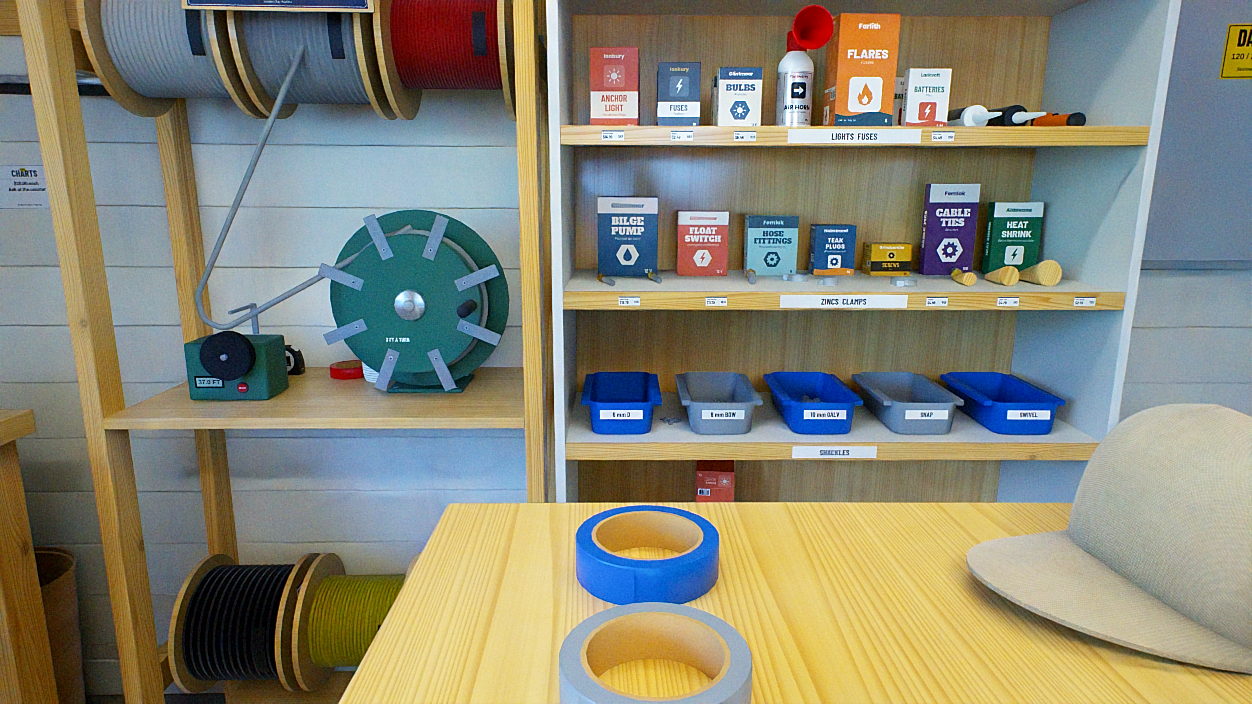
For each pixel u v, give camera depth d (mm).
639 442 1530
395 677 385
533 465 1507
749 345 1880
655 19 1719
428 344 1566
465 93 1760
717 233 1698
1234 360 1920
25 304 1847
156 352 1876
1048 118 1577
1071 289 1510
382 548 1993
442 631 424
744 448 1527
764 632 424
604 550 463
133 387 1894
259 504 1963
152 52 1441
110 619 2023
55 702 1589
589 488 1952
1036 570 449
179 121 1727
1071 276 1650
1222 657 392
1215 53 1665
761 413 1727
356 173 1794
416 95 1629
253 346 1570
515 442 1938
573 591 465
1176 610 414
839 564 500
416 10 1449
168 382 1898
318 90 1494
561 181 1428
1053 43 1725
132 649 1577
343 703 366
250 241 1823
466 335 1564
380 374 1578
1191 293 1883
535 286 1432
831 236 1714
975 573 450
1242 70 1672
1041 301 1473
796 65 1440
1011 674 390
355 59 1442
